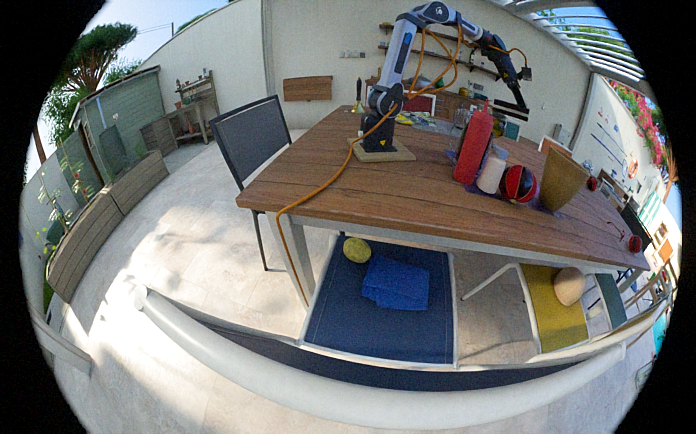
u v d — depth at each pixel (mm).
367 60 2113
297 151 506
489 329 821
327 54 2113
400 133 648
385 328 472
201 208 1504
